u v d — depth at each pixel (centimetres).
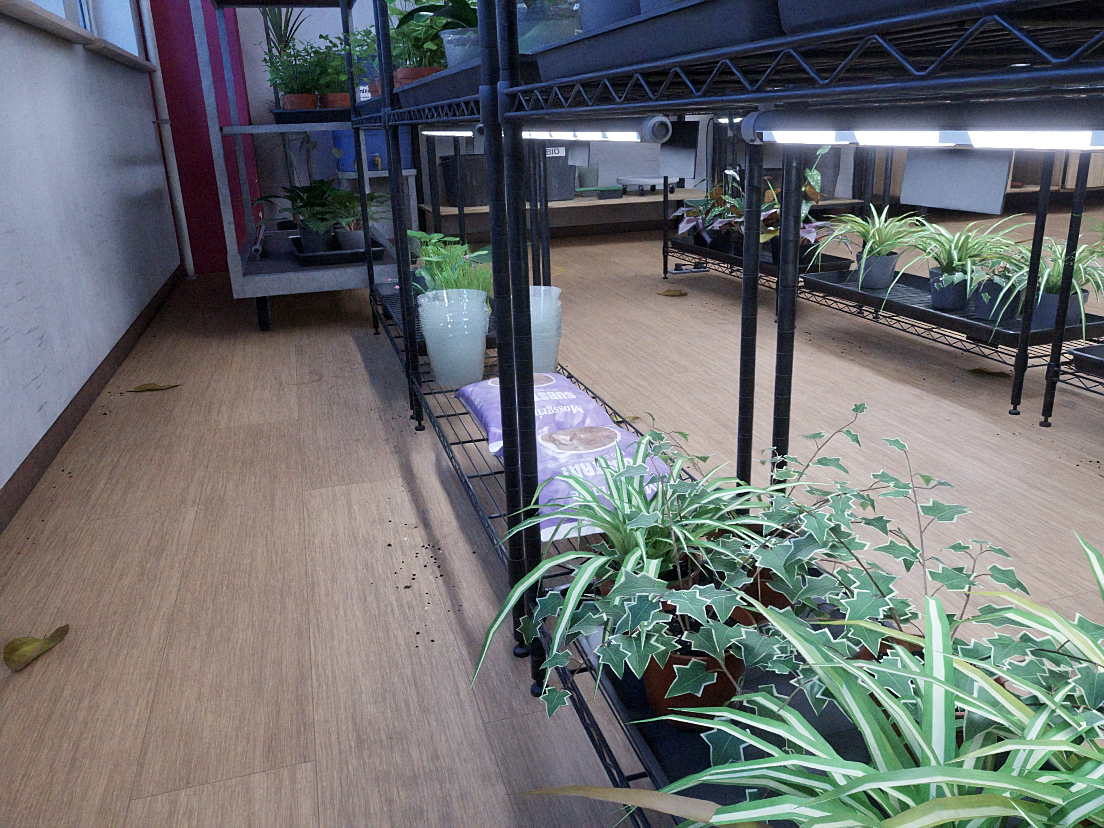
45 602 128.0
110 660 113.2
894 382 215.9
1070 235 170.3
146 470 177.1
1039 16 27.1
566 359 247.8
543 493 115.0
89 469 178.8
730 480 94.8
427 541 142.3
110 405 221.0
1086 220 496.6
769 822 65.9
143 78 378.0
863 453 172.0
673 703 74.9
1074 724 48.9
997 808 44.2
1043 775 47.5
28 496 166.3
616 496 90.6
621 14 67.9
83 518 155.8
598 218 512.2
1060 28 35.6
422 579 130.5
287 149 419.1
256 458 181.4
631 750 93.5
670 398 210.0
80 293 226.1
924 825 42.6
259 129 267.5
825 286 255.5
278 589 129.1
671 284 352.9
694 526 88.5
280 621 120.7
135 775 92.6
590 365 240.8
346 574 132.8
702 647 70.2
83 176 245.6
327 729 98.6
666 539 82.8
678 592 57.2
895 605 70.1
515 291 87.8
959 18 26.5
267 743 96.7
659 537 83.6
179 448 188.8
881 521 85.0
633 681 83.0
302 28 439.8
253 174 418.2
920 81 28.3
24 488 164.4
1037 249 178.9
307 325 303.4
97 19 363.8
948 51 27.1
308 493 162.9
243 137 412.3
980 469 162.4
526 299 88.2
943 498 150.9
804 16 37.1
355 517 152.1
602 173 505.0
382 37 168.9
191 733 98.8
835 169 509.8
